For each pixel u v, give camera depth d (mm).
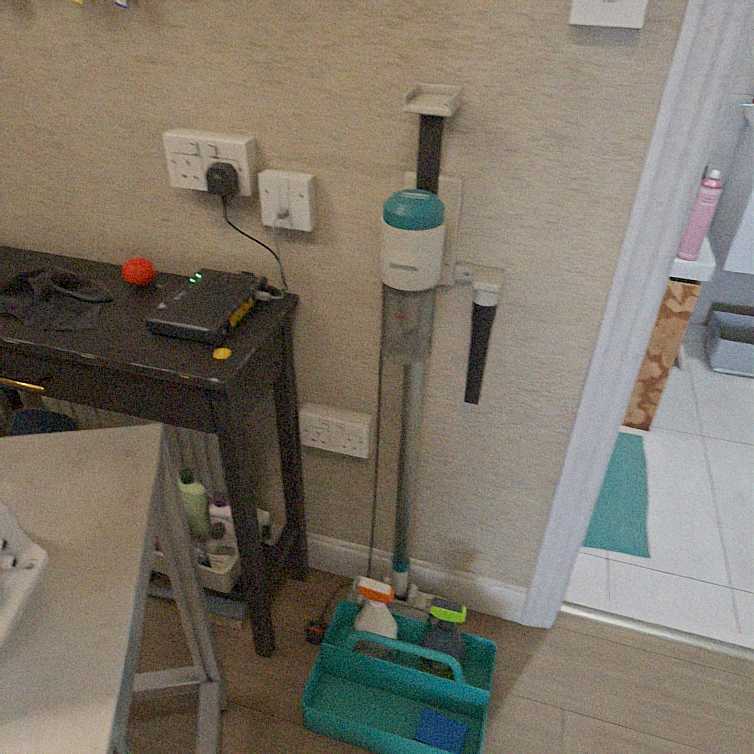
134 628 663
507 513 1321
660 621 1506
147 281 1120
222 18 915
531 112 868
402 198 829
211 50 946
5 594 653
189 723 1297
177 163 1028
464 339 1108
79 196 1171
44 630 631
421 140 859
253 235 1110
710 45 756
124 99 1032
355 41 881
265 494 1518
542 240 967
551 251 972
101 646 619
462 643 1305
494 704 1340
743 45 793
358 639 1252
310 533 1549
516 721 1312
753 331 2425
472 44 842
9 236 1278
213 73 965
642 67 801
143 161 1089
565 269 982
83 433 869
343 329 1171
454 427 1229
